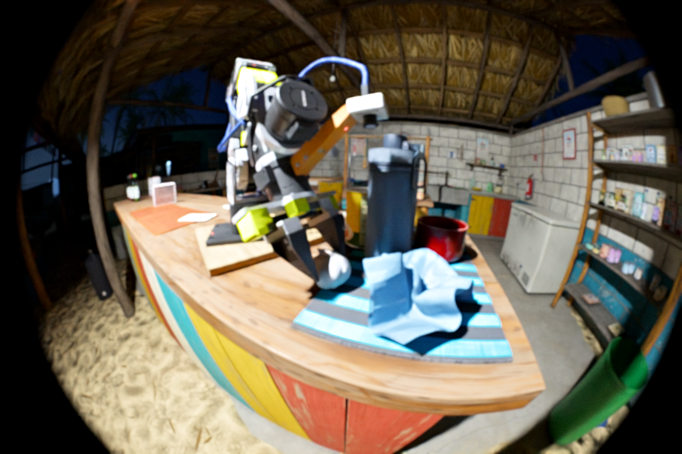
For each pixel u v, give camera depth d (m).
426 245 0.290
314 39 1.327
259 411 0.478
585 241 1.033
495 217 2.991
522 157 2.610
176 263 0.233
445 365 0.118
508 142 3.035
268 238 0.195
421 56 2.445
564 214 1.464
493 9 1.022
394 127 3.786
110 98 0.969
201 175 3.112
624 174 0.453
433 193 3.271
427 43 2.156
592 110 0.706
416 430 0.187
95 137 0.432
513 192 3.018
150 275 0.495
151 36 0.588
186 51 1.425
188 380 0.576
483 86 2.607
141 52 0.732
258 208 0.170
